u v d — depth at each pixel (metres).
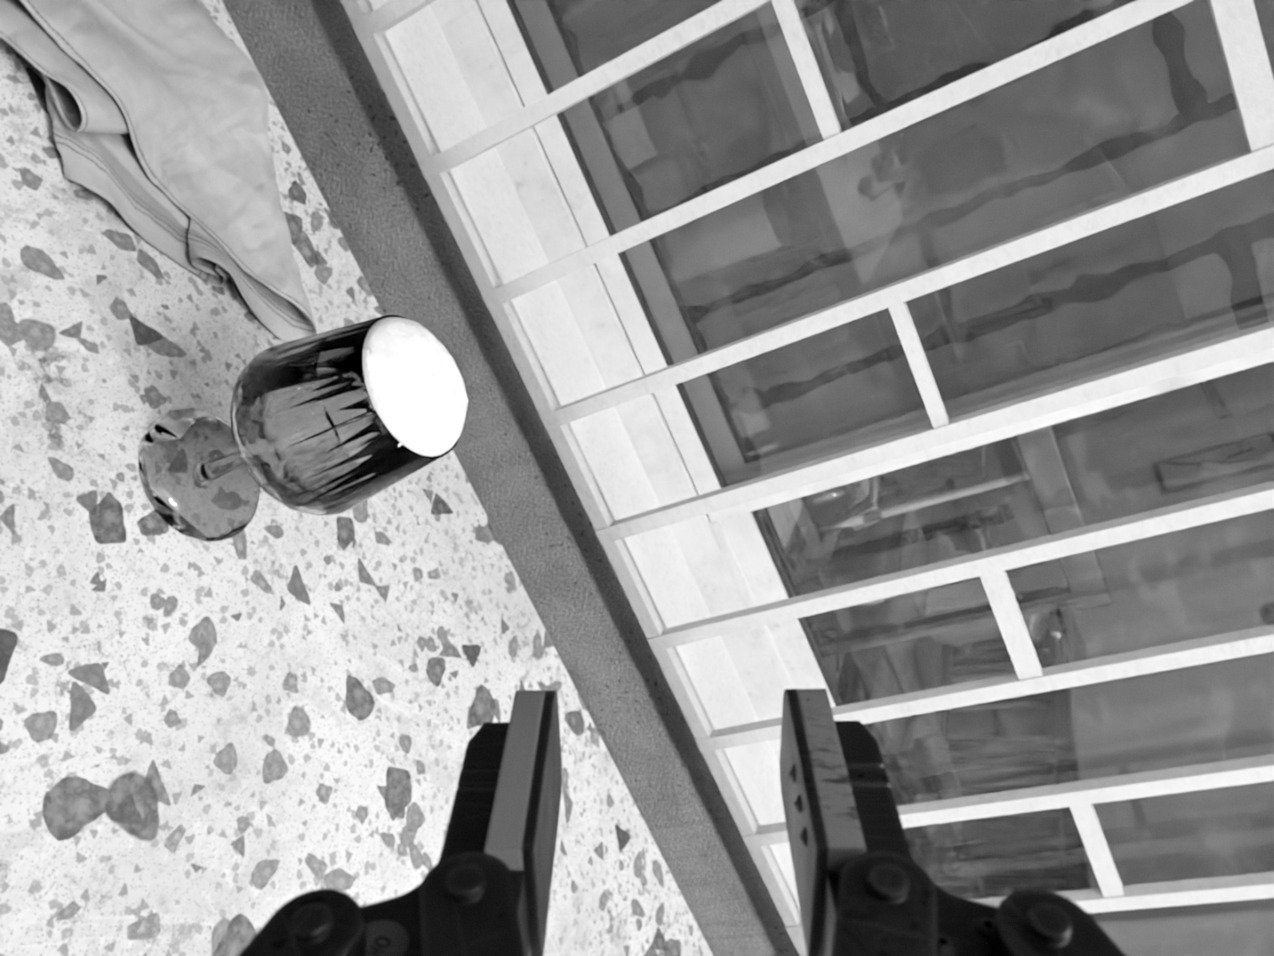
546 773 0.154
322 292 0.722
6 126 0.538
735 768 1.016
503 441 0.937
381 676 0.666
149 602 0.533
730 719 1.038
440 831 0.673
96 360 0.546
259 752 0.566
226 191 0.656
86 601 0.503
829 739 0.156
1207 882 0.853
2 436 0.489
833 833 0.139
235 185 0.663
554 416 0.871
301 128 0.879
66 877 0.457
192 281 0.620
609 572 0.956
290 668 0.602
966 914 0.131
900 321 0.748
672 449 1.006
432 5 0.910
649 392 0.833
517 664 0.800
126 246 0.584
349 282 0.752
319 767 0.600
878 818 0.146
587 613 0.983
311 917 0.125
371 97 0.847
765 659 1.067
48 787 0.462
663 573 0.999
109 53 0.580
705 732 0.952
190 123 0.637
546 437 0.921
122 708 0.503
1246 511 0.720
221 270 0.630
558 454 0.924
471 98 0.929
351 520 0.683
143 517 0.544
